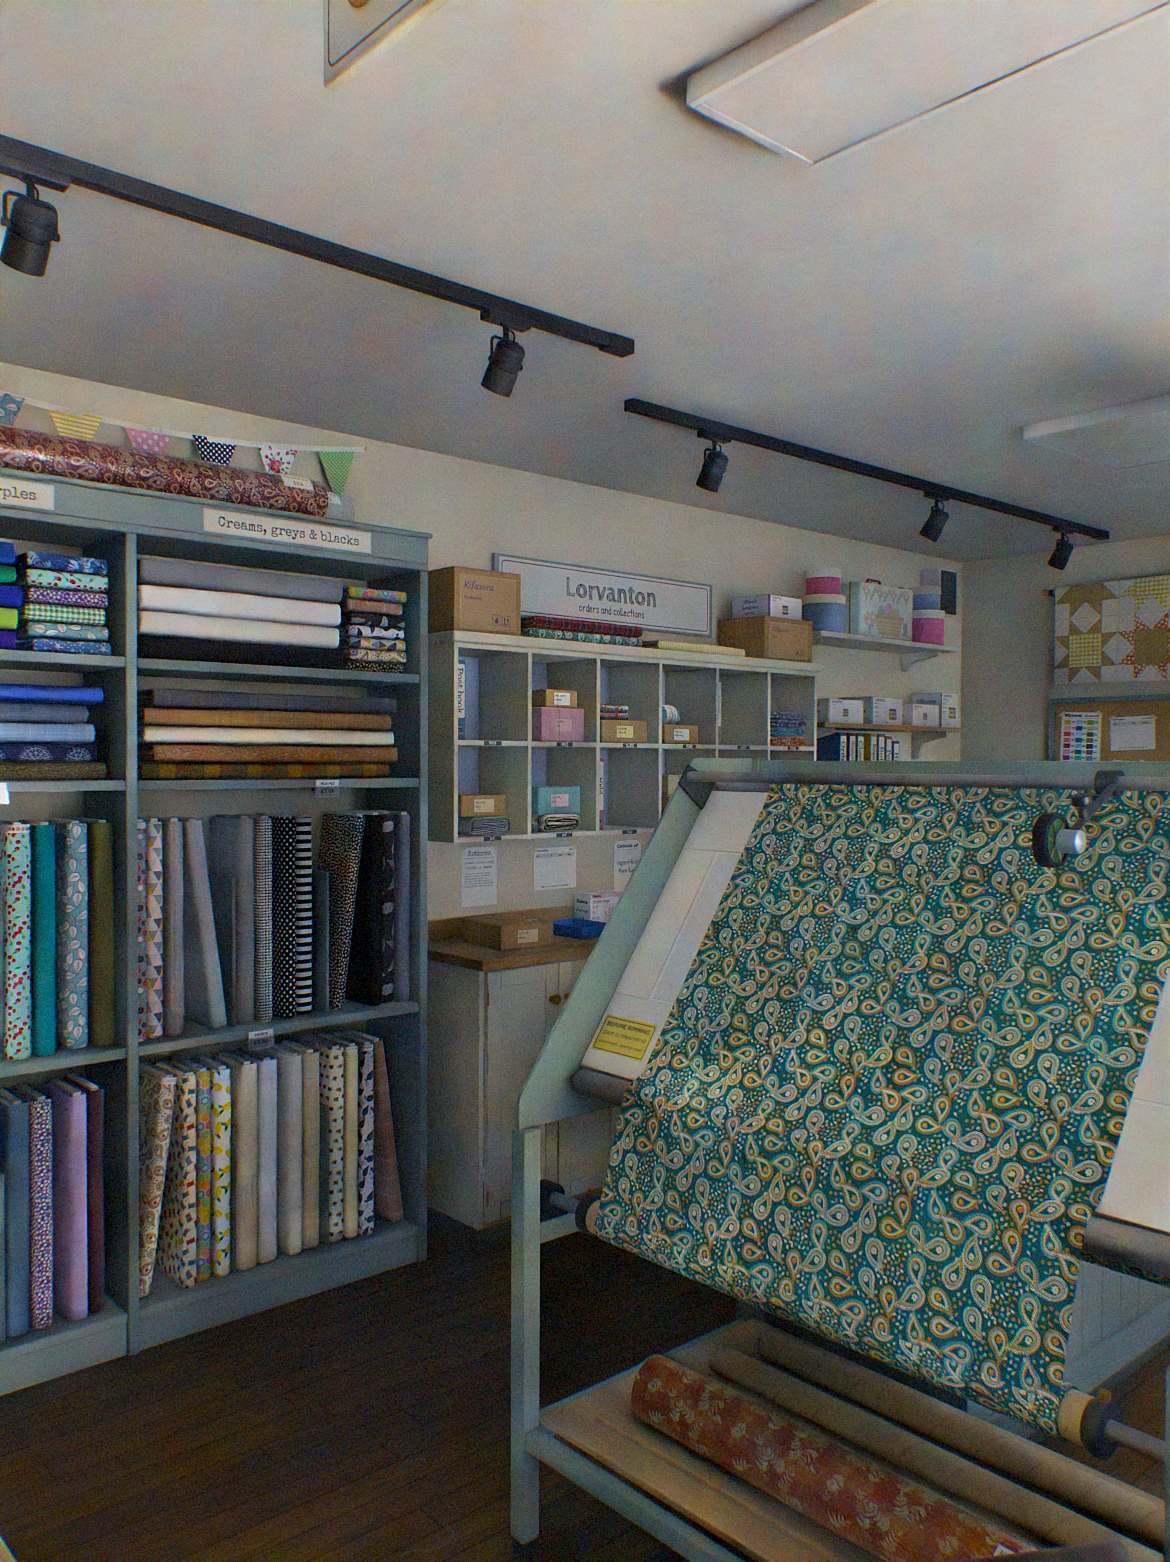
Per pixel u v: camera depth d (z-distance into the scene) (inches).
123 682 118.43
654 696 170.13
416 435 148.22
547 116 74.82
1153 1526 75.14
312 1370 116.87
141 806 130.78
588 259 96.09
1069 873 75.67
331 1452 103.03
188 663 122.17
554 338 114.06
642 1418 88.16
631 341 113.97
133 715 118.41
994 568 235.21
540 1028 148.80
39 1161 115.13
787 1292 73.12
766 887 91.49
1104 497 181.08
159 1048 120.94
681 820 100.19
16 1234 113.89
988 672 236.41
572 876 173.46
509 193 84.98
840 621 199.06
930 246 93.41
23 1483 98.43
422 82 71.13
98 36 66.74
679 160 80.22
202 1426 106.97
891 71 67.17
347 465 146.51
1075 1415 59.85
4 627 112.62
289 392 131.13
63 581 115.13
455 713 146.38
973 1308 64.85
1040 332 111.93
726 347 116.33
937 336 113.09
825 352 117.63
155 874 122.26
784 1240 74.32
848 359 119.64
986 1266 65.00
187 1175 124.55
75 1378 115.17
